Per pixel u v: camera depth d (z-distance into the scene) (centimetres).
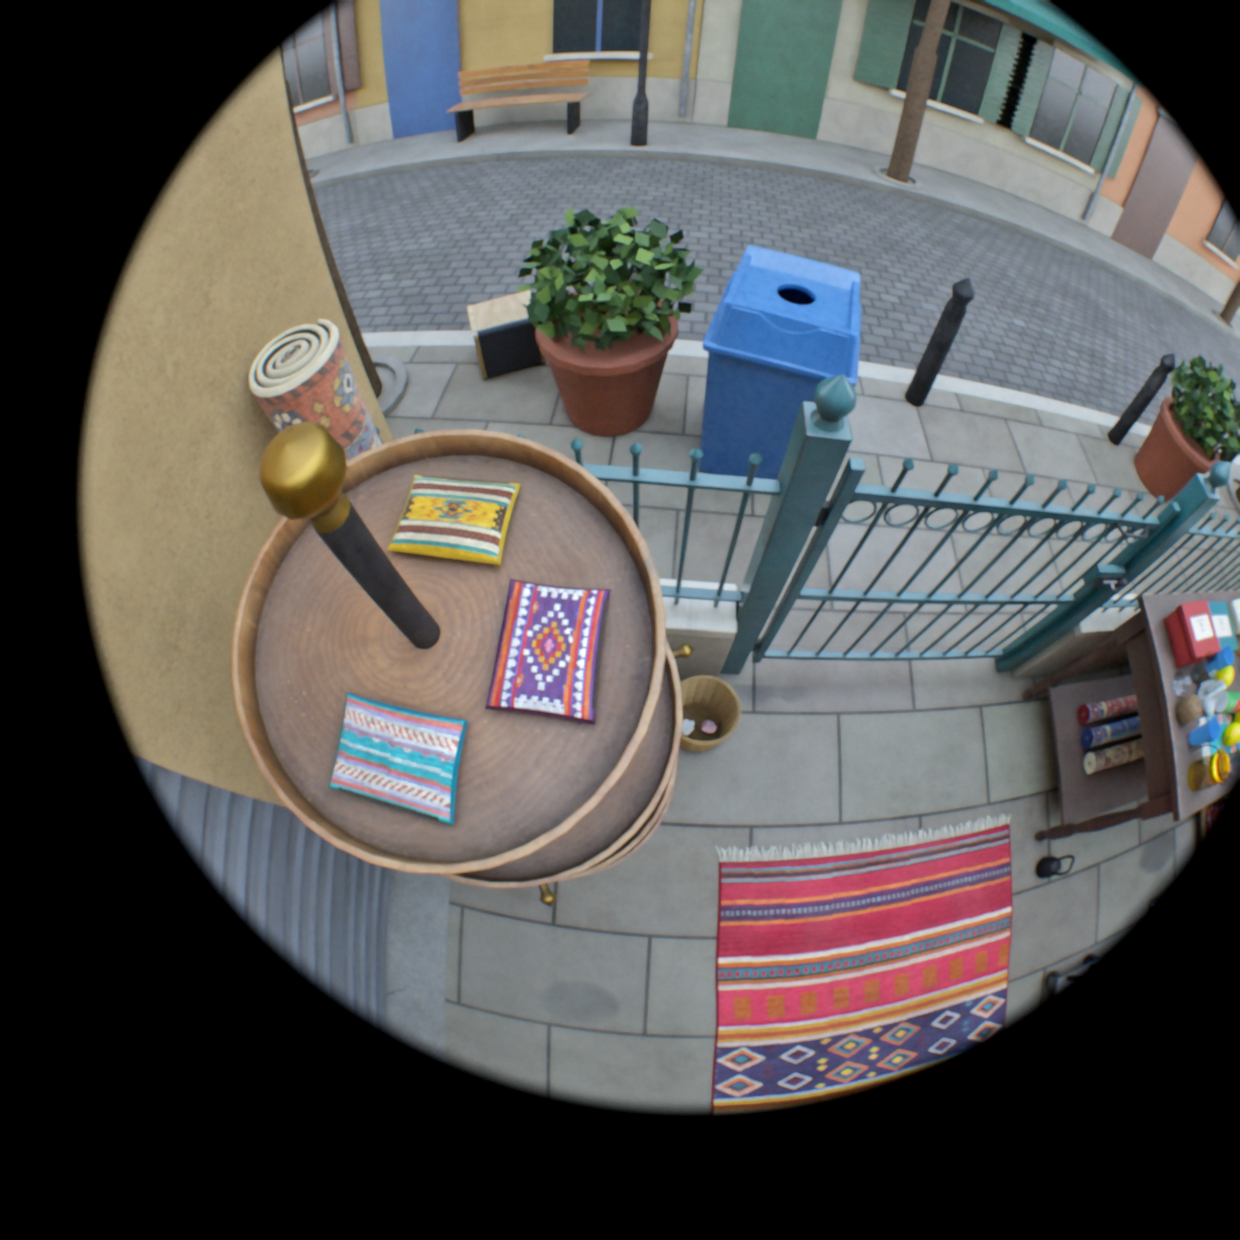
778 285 179.0
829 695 180.8
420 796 35.4
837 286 182.8
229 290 48.5
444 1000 102.4
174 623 43.1
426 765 37.0
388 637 45.1
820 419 86.4
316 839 91.7
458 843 35.3
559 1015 106.6
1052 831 136.7
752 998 115.2
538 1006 107.7
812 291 179.3
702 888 139.3
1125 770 142.0
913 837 150.1
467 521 50.6
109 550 31.9
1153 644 111.4
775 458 212.4
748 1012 111.8
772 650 176.1
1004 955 117.4
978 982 111.9
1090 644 158.9
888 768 165.4
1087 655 146.0
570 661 43.8
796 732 172.4
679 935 129.0
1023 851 143.3
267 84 38.8
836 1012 110.7
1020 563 124.1
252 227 49.2
